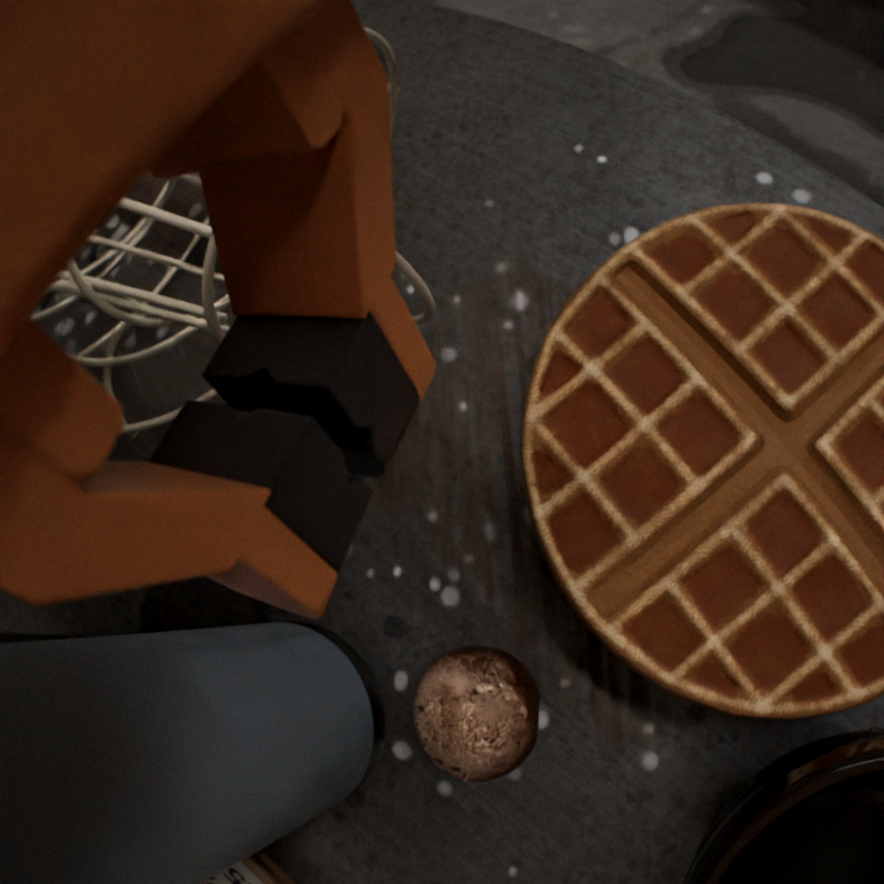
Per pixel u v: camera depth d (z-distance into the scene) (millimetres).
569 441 213
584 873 242
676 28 1085
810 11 986
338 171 53
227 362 66
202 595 303
